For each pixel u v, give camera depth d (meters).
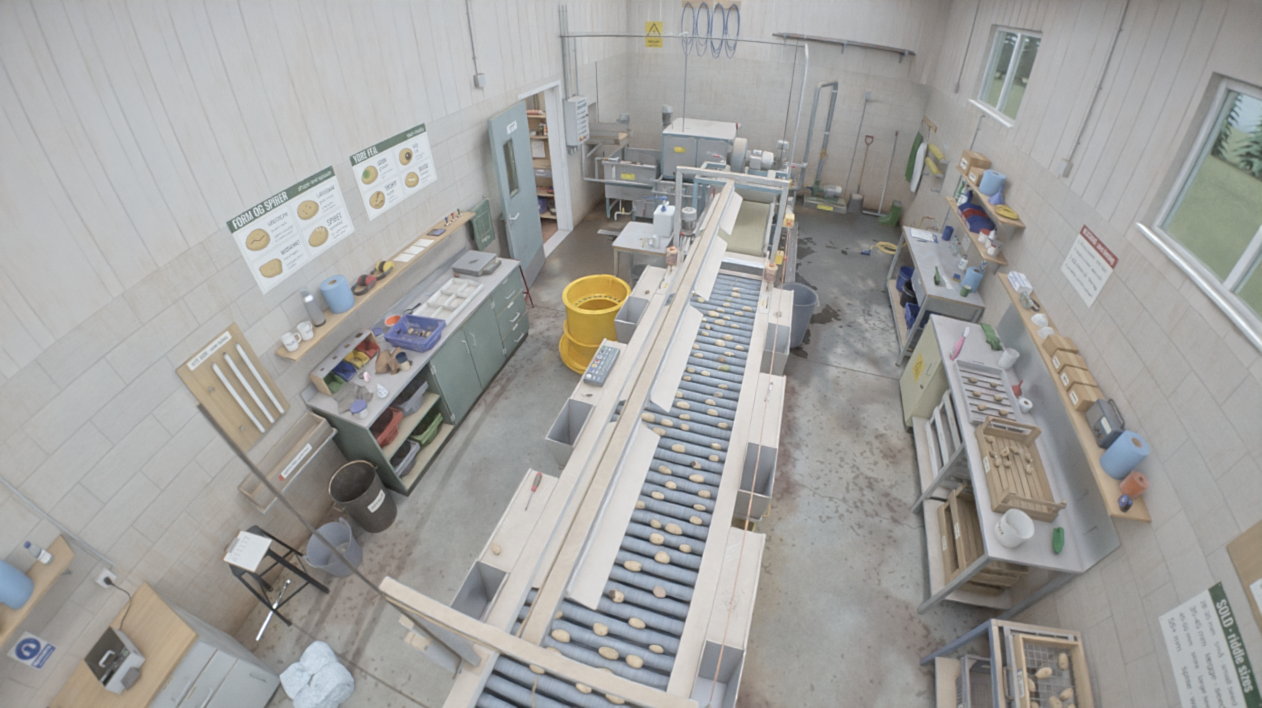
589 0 5.388
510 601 1.792
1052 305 2.630
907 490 3.280
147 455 1.817
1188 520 1.270
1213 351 1.291
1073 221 2.454
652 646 1.720
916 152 6.206
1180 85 1.461
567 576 1.115
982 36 4.011
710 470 2.414
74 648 1.380
